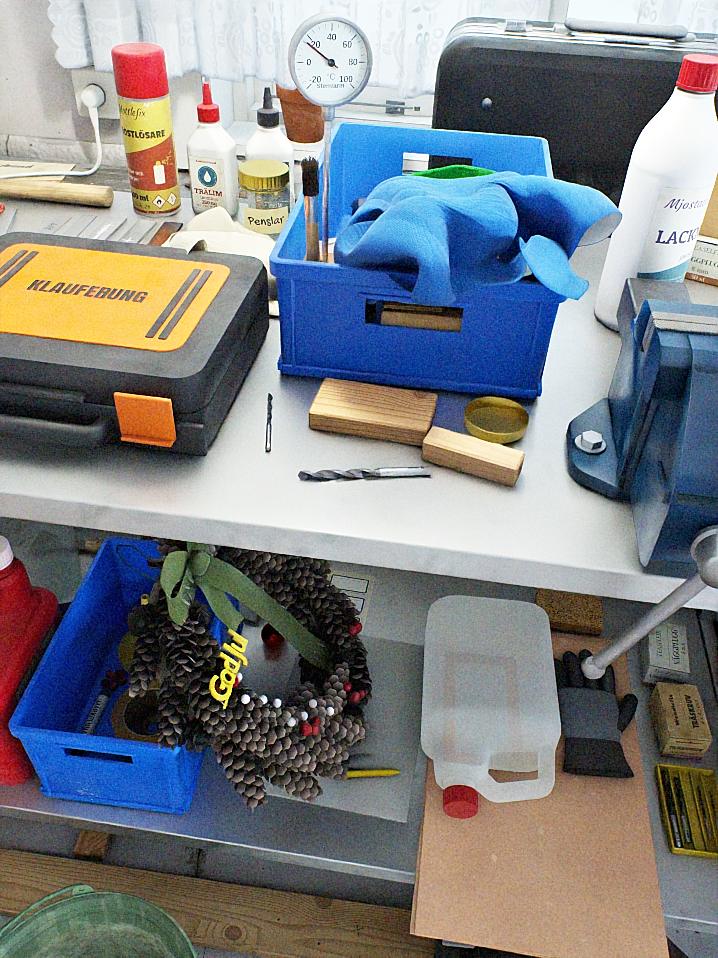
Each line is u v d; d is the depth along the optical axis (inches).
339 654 45.40
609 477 26.60
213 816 42.73
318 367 31.17
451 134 40.24
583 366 33.00
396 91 65.03
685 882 41.00
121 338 27.03
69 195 43.16
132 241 40.14
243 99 64.95
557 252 27.31
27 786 43.62
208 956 47.82
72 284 29.79
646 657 50.12
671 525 21.99
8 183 43.46
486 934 38.41
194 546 41.26
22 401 27.07
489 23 46.42
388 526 25.28
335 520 25.40
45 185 43.31
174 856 52.23
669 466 21.76
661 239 32.10
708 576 21.18
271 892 49.92
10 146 64.44
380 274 28.04
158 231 41.16
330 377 31.23
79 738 38.53
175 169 42.27
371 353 30.47
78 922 41.34
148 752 38.49
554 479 27.36
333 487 26.62
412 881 41.32
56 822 43.00
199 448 26.85
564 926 38.82
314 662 45.08
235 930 48.18
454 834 42.08
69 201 43.42
